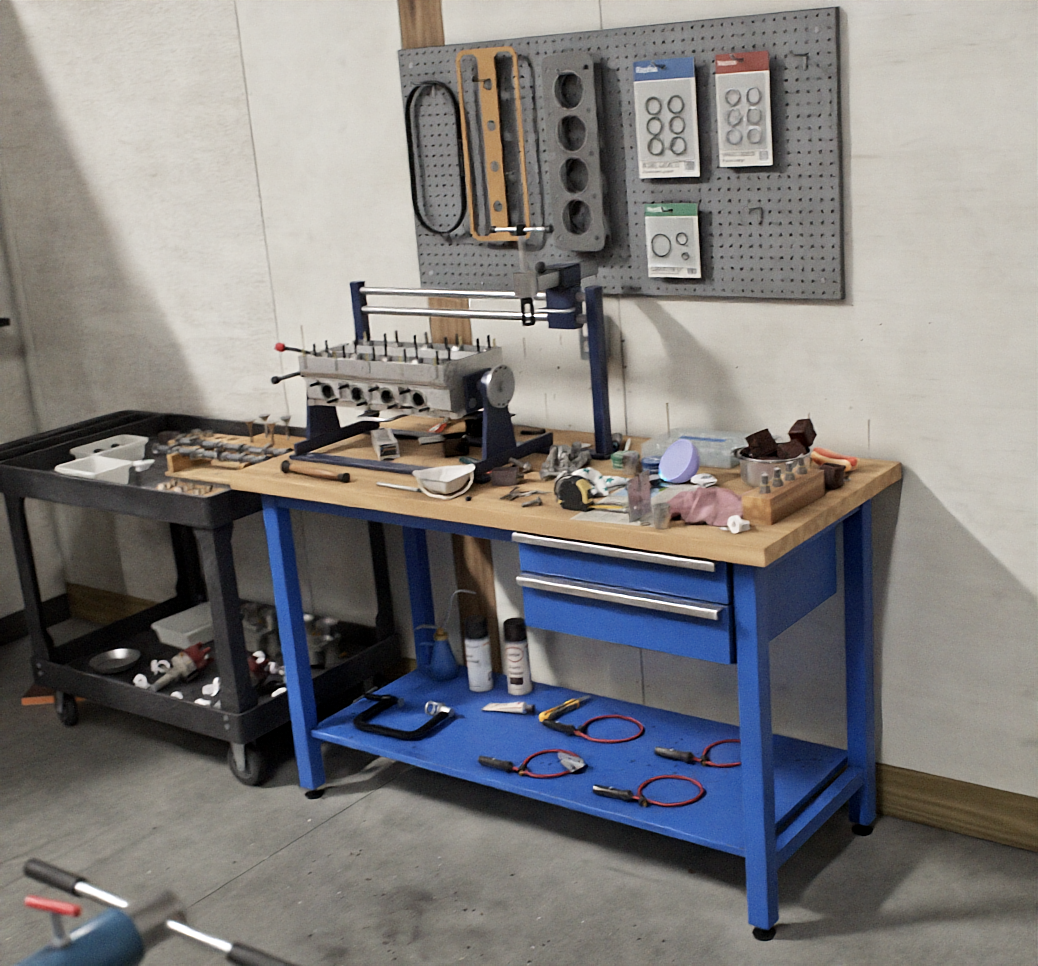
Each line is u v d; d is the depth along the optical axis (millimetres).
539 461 3544
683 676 3838
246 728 3900
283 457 3789
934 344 3184
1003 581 3239
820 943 3107
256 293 4397
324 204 4135
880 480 3208
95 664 4439
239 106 4227
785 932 3156
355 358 3582
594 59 3450
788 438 3460
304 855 3637
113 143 4595
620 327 3660
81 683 4277
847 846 3472
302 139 4117
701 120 3346
